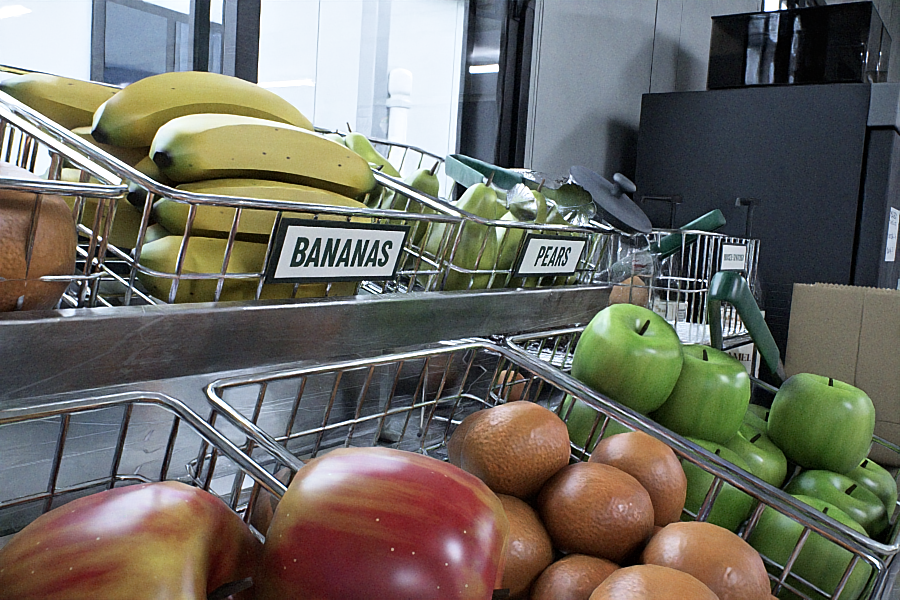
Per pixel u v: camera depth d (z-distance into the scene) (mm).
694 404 544
